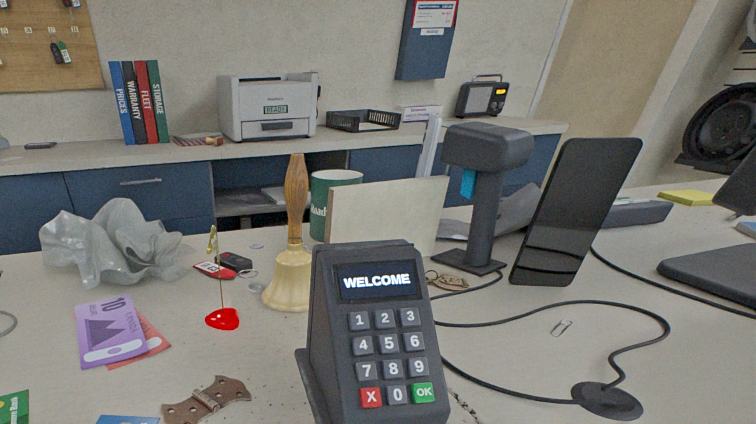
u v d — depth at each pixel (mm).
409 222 559
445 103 2249
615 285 508
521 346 408
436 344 286
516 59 2194
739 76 2398
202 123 2038
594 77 3169
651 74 2817
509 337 422
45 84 1794
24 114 1853
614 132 3103
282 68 1973
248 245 662
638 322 437
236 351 417
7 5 1604
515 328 435
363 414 274
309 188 2160
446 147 509
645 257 574
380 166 1855
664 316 445
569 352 397
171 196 1726
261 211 1885
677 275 502
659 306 463
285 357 405
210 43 1850
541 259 492
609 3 2983
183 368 396
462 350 405
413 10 1900
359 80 2081
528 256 492
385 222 548
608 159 418
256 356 408
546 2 2060
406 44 1976
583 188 437
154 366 400
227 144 1733
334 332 285
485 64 2173
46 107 1856
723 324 429
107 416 342
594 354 393
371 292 290
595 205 446
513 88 2284
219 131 2077
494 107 2180
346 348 283
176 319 474
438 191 544
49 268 610
